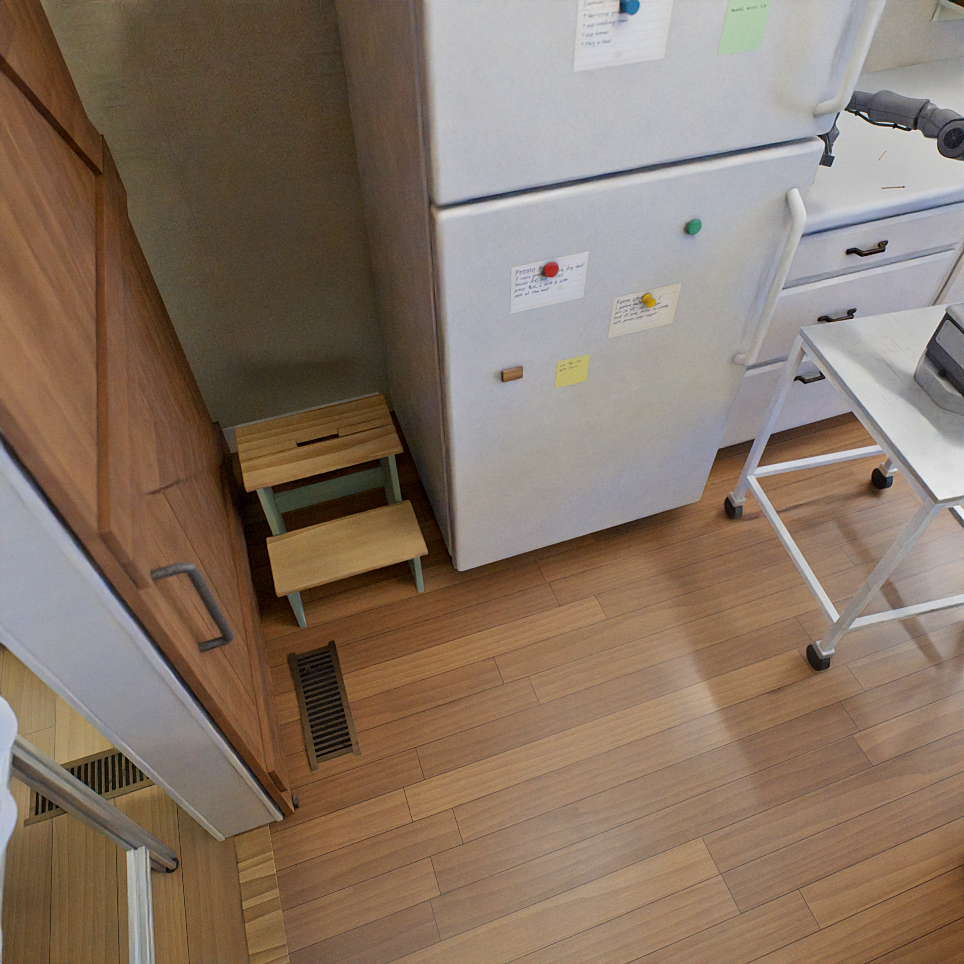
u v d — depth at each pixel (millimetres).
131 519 940
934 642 1980
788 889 1602
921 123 1472
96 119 1611
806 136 1320
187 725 1241
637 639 1994
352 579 2125
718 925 1559
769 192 1384
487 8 984
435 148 1106
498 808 1716
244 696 1473
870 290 1954
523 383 1544
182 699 1167
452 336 1385
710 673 1929
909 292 2018
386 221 1644
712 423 1887
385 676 1931
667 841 1667
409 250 1475
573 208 1265
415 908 1585
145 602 962
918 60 2217
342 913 1580
